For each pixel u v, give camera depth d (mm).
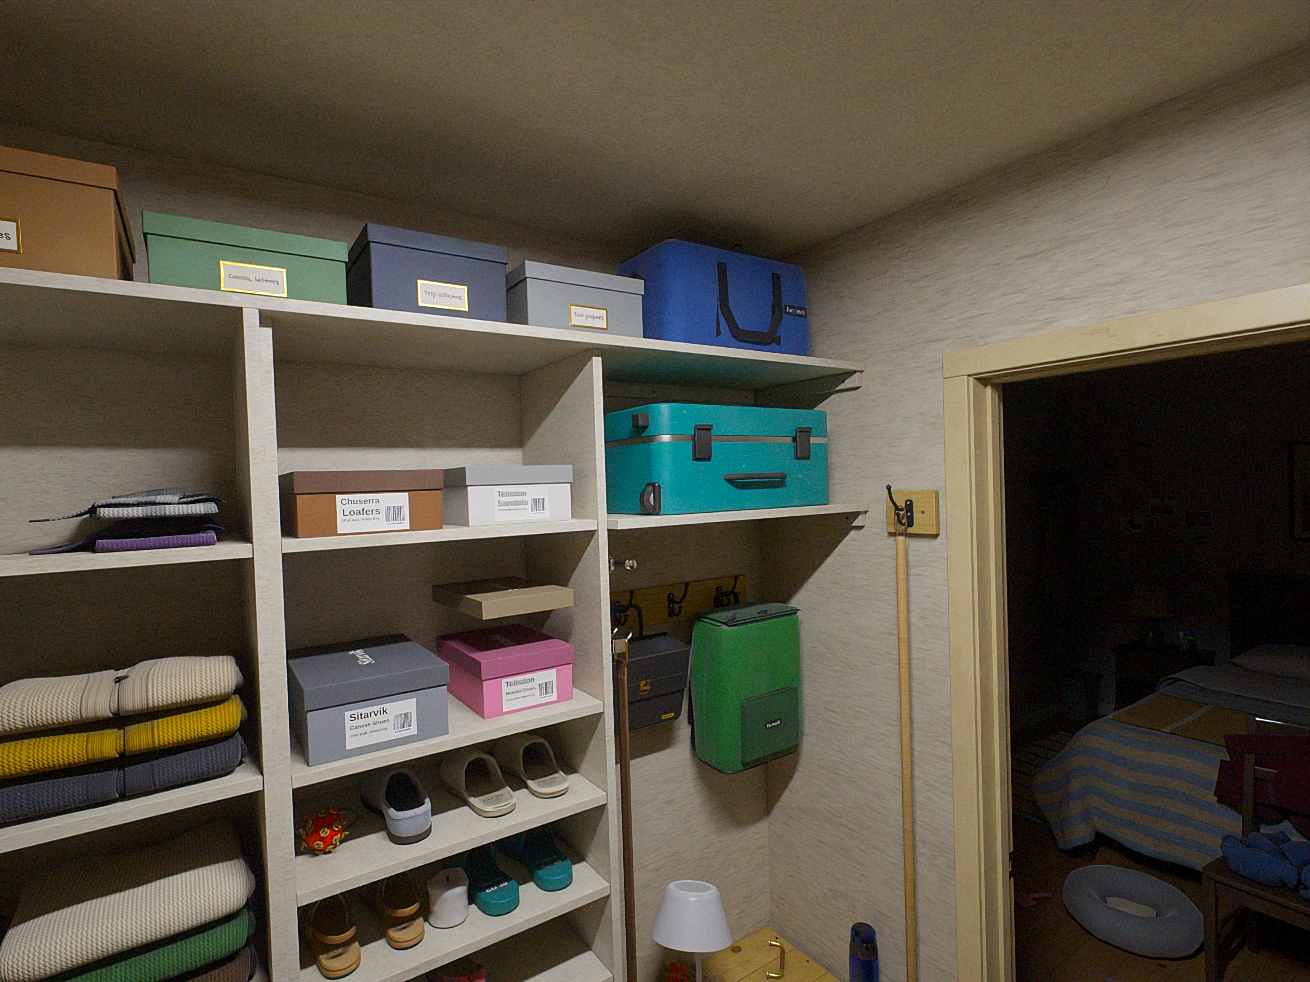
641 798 1785
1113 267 1223
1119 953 2516
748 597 1998
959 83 1075
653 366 1520
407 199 1435
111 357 1166
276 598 994
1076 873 2793
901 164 1349
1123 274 1210
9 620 1093
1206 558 4434
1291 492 4060
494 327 1140
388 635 1401
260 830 1062
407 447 1443
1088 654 5048
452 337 1165
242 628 1274
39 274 819
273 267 1001
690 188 1427
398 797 1299
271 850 955
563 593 1315
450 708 1298
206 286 954
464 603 1290
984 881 1473
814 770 1874
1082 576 5062
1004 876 1498
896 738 1647
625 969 1756
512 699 1257
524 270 1225
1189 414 4480
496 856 1428
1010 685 4660
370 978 1082
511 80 1028
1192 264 1126
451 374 1497
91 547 984
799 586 1894
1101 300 1241
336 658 1220
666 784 1830
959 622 1484
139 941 890
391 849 1132
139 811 875
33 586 1109
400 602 1435
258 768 980
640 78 1034
